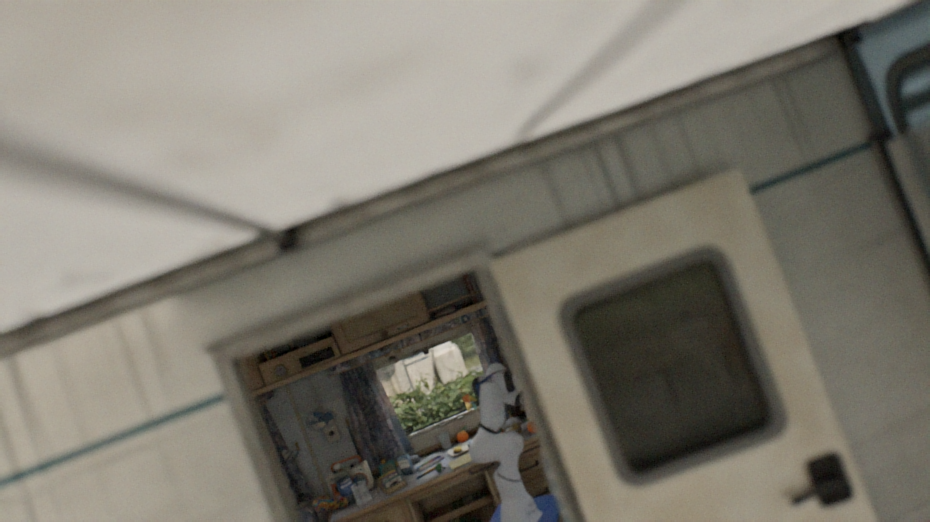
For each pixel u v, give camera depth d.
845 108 1.508
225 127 0.458
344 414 3.416
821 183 1.486
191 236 0.916
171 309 1.298
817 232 1.476
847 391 1.455
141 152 0.464
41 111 0.335
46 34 0.256
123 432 1.269
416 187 1.355
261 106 0.432
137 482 1.266
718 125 1.467
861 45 1.484
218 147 0.512
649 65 0.786
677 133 1.453
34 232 0.556
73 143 0.400
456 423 3.452
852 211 1.490
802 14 0.838
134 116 0.383
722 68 1.332
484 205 1.389
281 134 0.528
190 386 1.291
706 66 1.069
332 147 0.659
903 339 1.481
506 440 2.459
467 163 1.371
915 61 1.363
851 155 1.500
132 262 0.934
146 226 0.726
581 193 1.416
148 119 0.395
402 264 1.359
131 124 0.396
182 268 1.288
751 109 1.480
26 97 0.313
